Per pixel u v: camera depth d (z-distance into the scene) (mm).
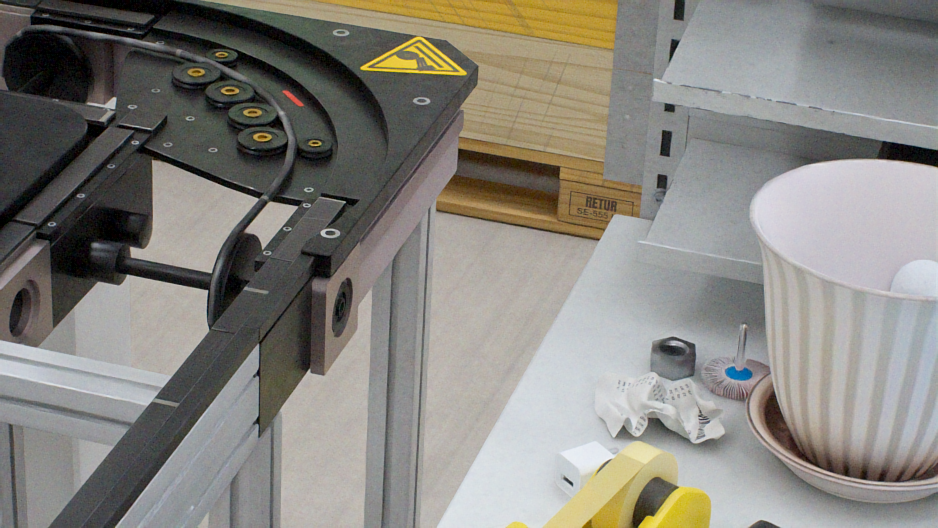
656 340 1669
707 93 1614
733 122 1809
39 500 2820
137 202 2082
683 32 1790
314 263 1873
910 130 1582
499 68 3775
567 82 3750
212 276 1907
